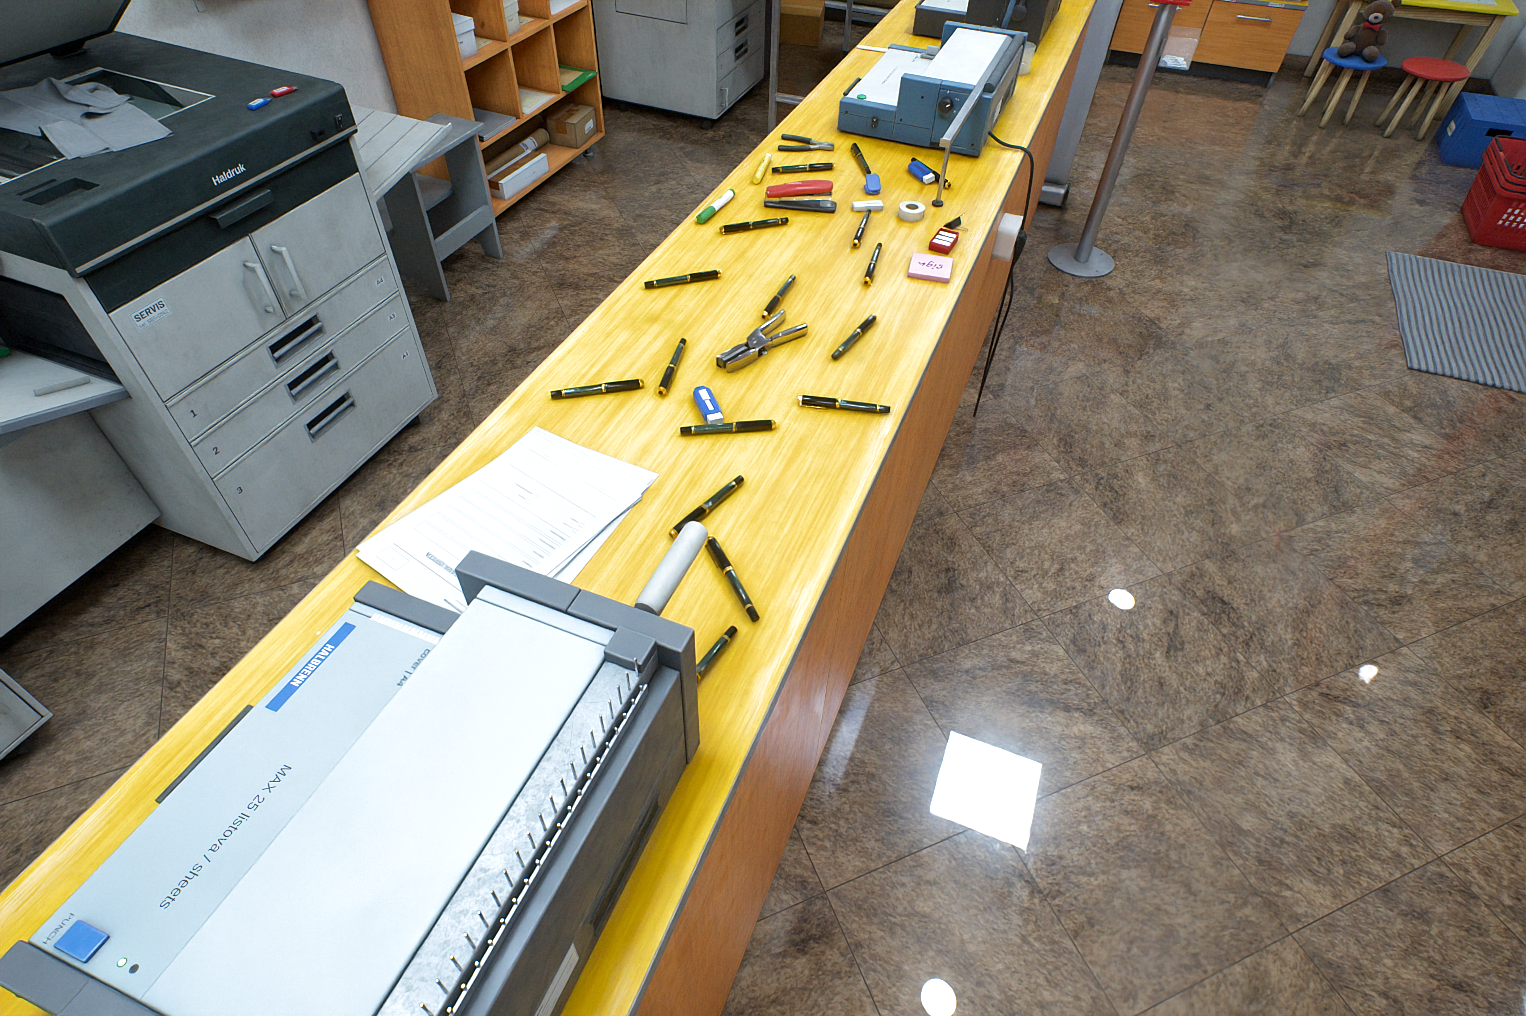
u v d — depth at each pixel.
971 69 1.920
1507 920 1.686
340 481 2.301
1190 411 2.752
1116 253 3.446
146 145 1.674
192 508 2.031
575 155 3.715
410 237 2.916
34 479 1.827
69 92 1.792
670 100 4.103
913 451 1.727
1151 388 2.832
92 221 1.528
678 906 0.786
